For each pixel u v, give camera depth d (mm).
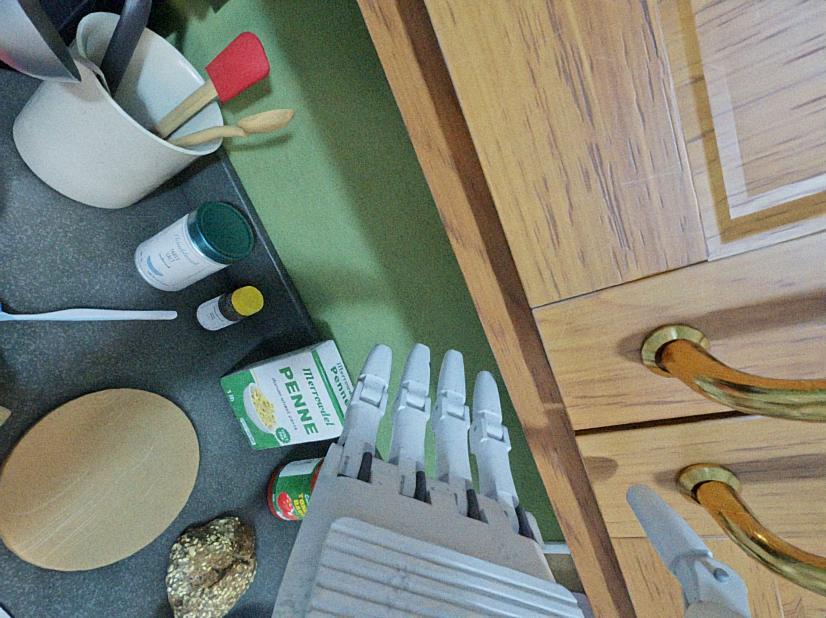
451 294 502
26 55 238
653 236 117
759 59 99
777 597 150
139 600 384
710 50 102
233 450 520
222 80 405
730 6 97
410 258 502
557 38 106
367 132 458
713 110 107
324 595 71
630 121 108
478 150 124
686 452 139
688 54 100
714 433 133
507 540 109
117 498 383
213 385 519
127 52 371
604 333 133
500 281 158
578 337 136
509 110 116
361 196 492
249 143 516
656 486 149
